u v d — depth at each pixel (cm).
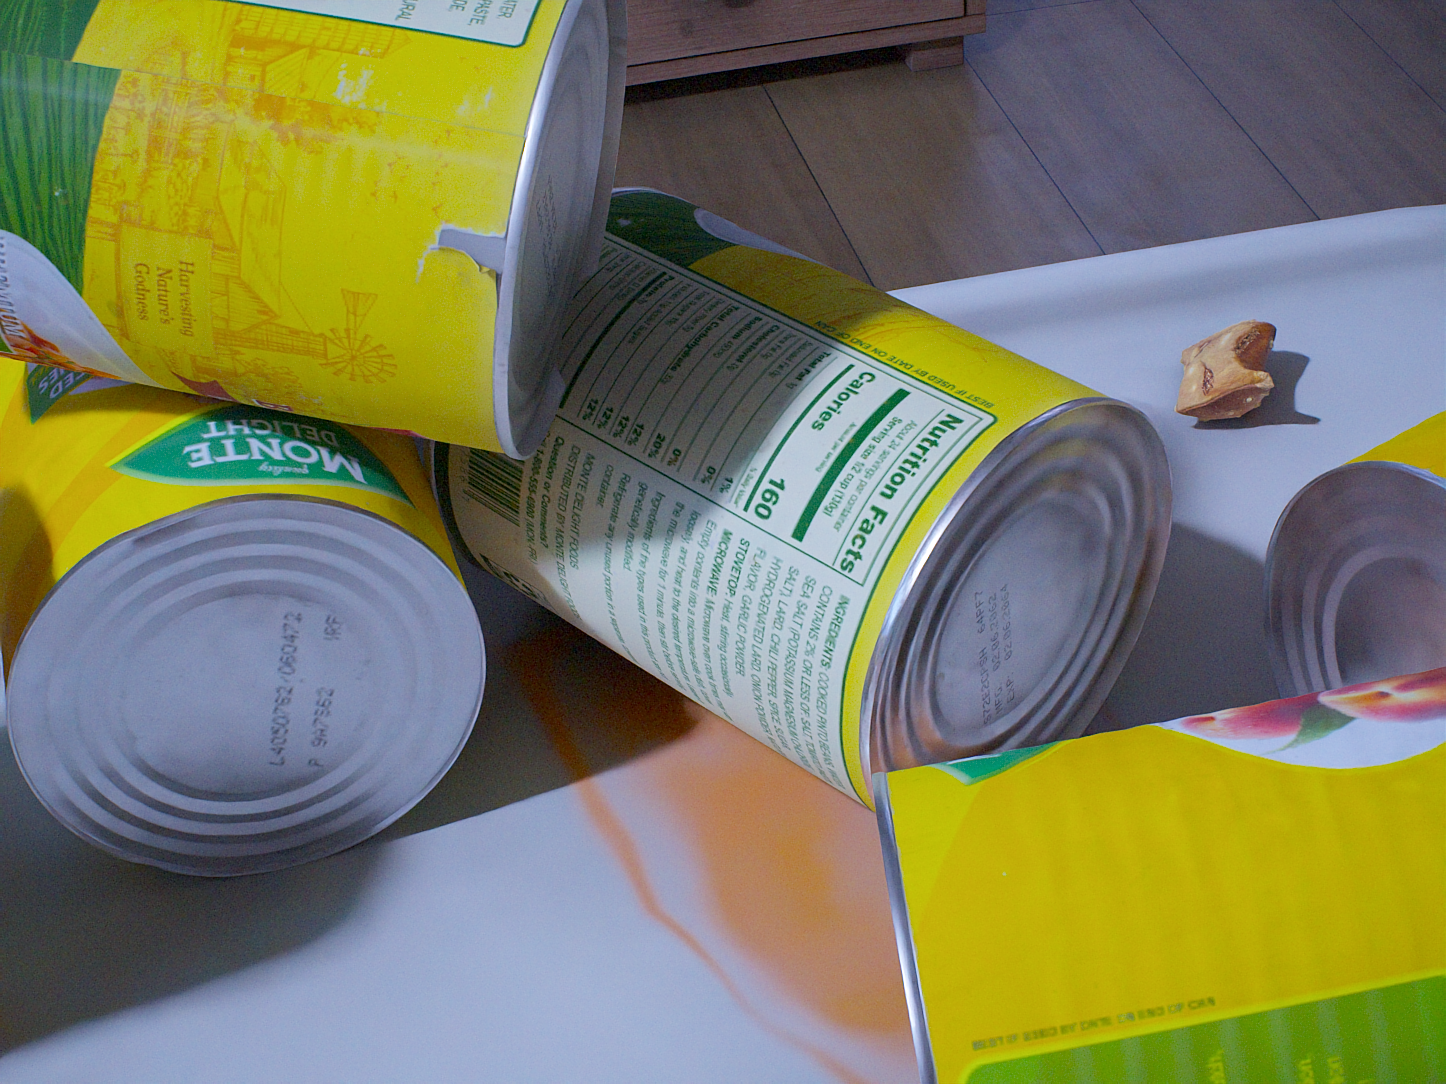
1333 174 202.4
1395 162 203.7
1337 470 36.4
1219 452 47.7
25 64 33.3
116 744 37.5
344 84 33.1
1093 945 28.1
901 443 36.1
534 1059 36.5
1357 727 29.7
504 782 41.3
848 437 36.5
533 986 37.7
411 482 38.8
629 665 43.5
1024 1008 27.9
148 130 33.2
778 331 38.2
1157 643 43.3
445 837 40.3
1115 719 41.8
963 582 36.5
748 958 37.9
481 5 33.6
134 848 38.8
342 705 38.3
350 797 39.5
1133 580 40.6
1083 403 36.6
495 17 33.5
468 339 33.7
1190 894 28.2
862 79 218.9
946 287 50.3
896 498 35.6
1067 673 40.4
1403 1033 27.5
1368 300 51.7
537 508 39.8
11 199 33.7
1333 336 50.7
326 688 38.0
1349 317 51.3
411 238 33.1
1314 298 51.6
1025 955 28.2
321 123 33.0
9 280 34.5
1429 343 50.4
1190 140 207.8
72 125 33.3
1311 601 38.4
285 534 36.1
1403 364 49.8
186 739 37.8
